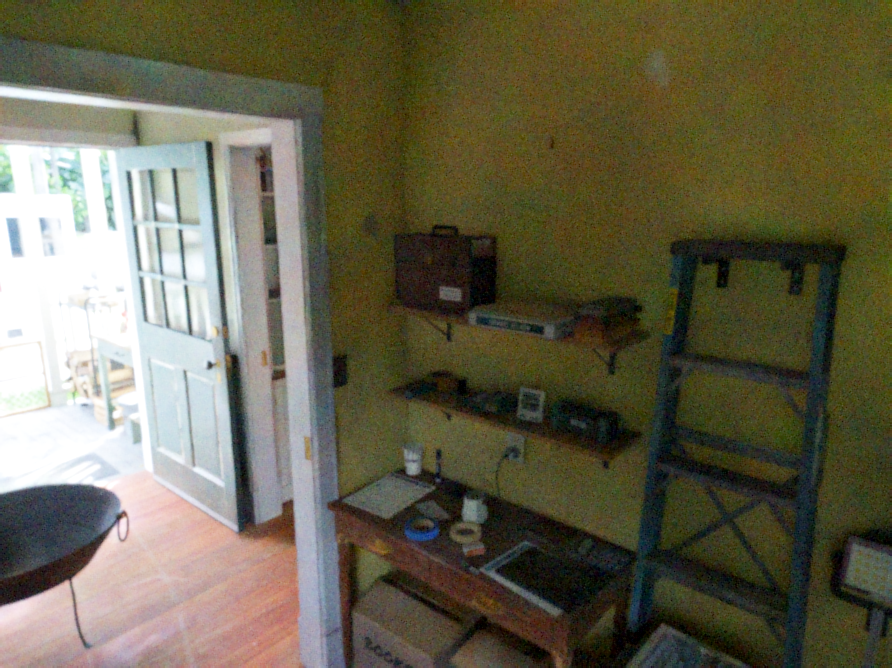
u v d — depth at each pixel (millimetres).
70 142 3325
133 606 2780
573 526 2061
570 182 1849
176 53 1599
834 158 1412
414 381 2441
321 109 1932
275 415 3552
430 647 2086
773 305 1546
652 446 1691
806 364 1521
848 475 1505
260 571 3026
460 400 2050
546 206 1916
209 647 2529
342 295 2140
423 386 2138
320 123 1937
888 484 1455
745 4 1475
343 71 2004
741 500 1683
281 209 2008
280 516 3535
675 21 1581
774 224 1513
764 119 1489
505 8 1891
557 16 1786
